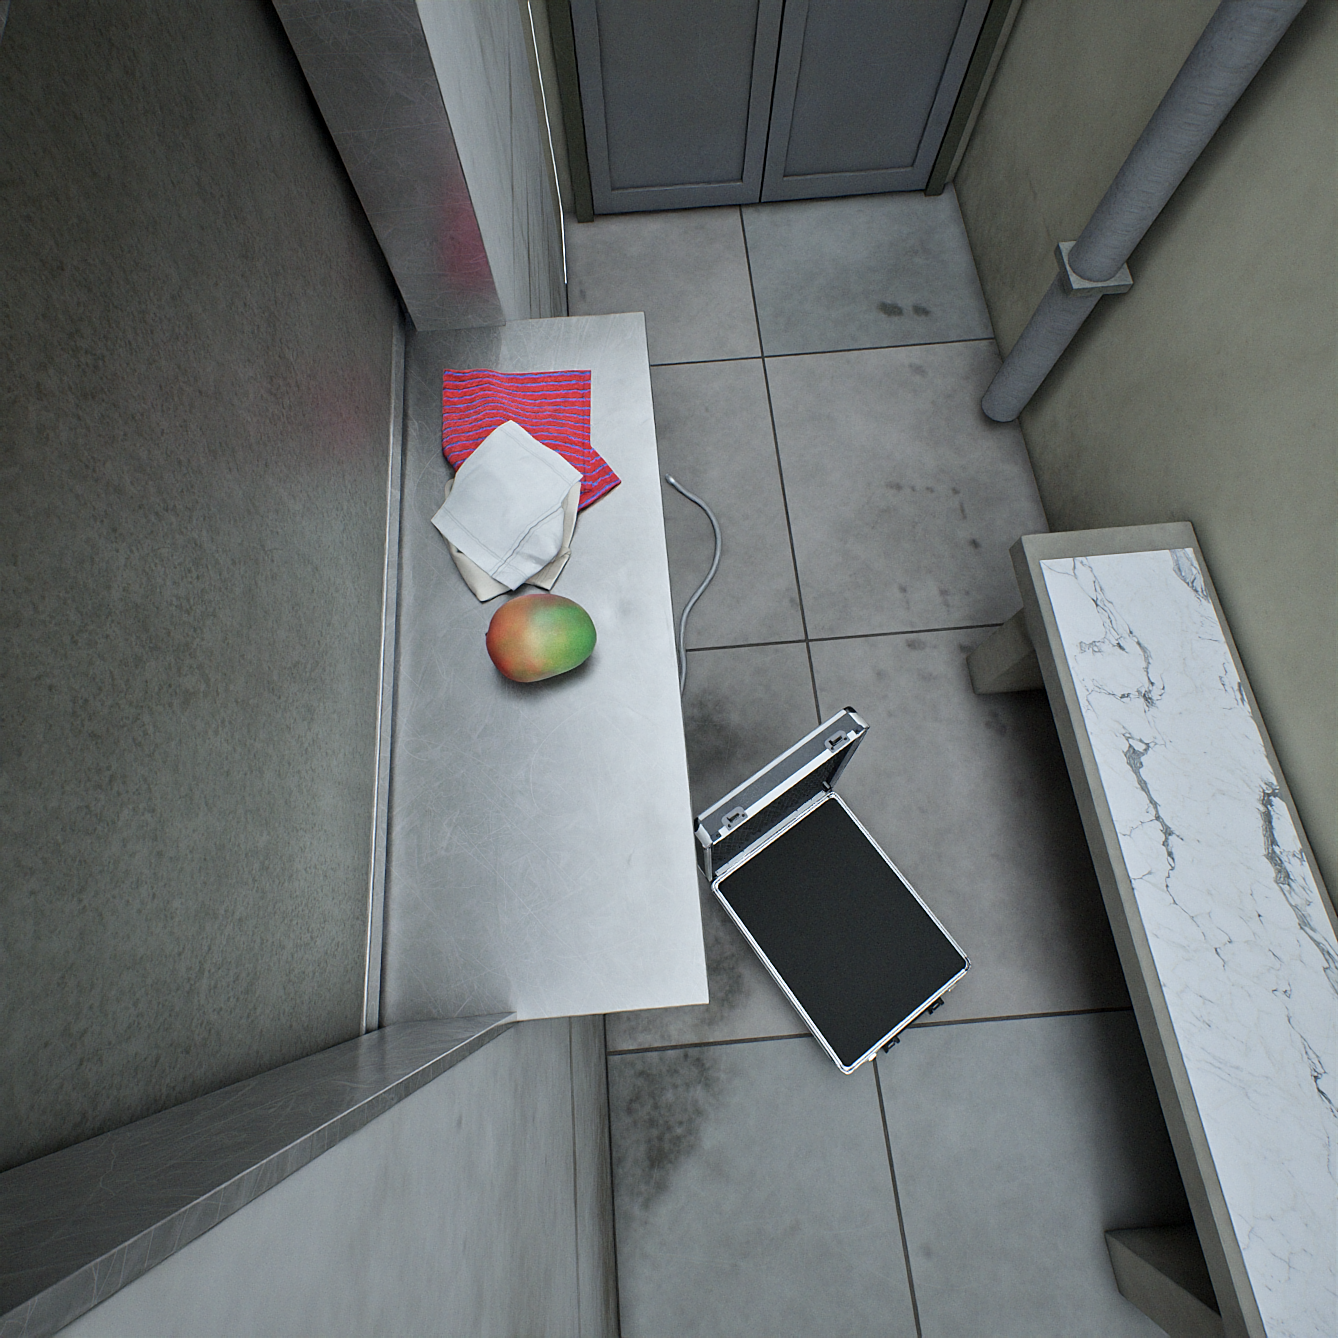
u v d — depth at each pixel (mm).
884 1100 1562
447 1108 525
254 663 576
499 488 903
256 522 597
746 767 1795
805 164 2279
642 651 880
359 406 843
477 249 924
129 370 464
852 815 1660
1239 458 1363
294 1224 317
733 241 2344
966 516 2015
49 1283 197
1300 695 1277
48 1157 335
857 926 1576
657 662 875
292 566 650
